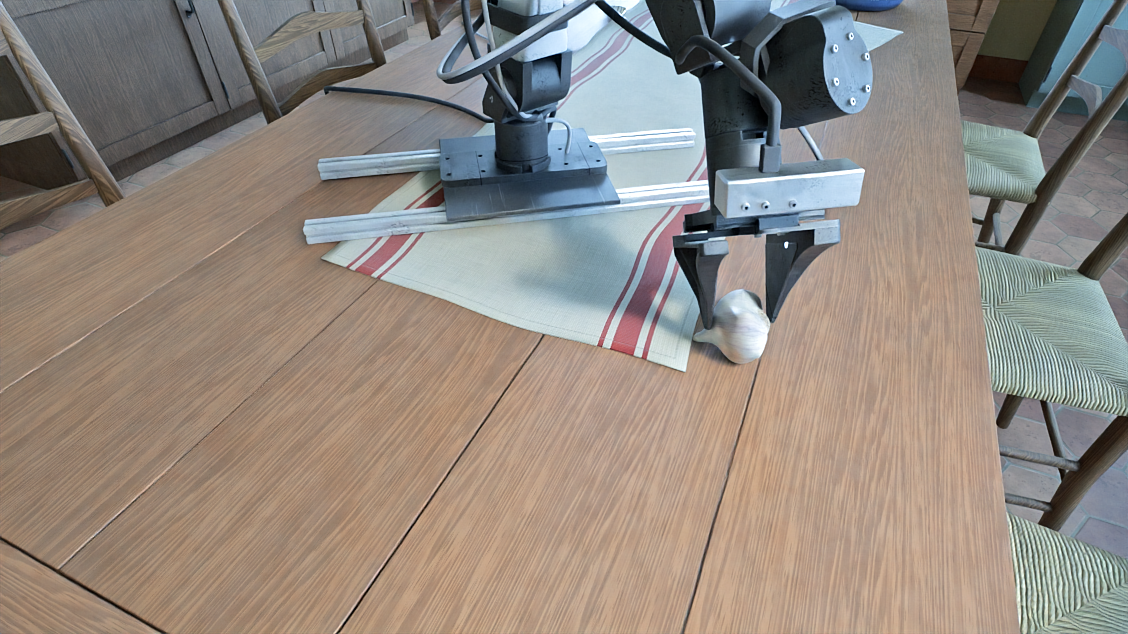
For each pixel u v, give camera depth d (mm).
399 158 783
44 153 2079
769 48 423
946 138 898
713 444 476
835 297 615
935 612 381
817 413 501
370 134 885
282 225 702
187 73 2362
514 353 549
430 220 683
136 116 2229
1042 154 2545
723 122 462
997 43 3107
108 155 2168
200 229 693
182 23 2291
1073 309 1081
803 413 500
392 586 389
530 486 446
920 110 975
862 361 547
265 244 673
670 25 451
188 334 563
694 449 472
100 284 616
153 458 460
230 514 425
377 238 681
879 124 933
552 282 626
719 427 489
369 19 1484
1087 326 1047
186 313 585
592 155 761
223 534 414
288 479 447
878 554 409
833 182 391
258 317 582
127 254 655
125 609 377
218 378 522
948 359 550
